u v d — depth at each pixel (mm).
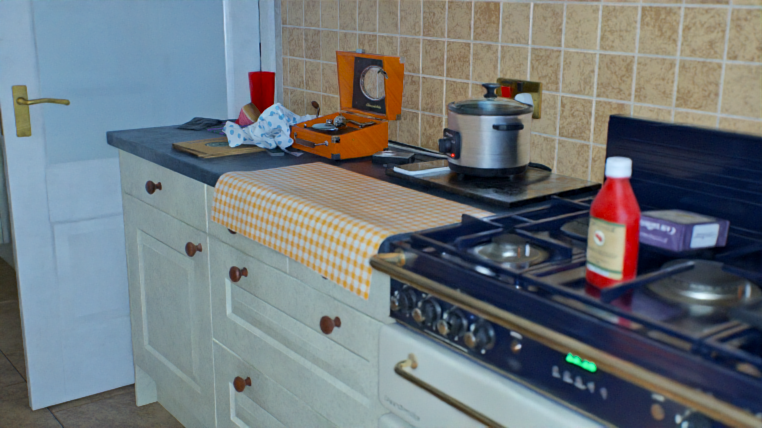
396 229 1611
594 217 1354
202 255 2298
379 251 1592
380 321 1687
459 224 1627
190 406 2521
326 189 1929
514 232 1673
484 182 1923
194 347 2444
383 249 1581
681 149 1716
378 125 2271
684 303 1308
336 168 2150
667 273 1309
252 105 2742
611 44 1862
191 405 2514
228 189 2014
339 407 1849
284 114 2362
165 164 2328
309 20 2786
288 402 2031
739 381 1038
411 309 1524
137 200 2616
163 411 2862
